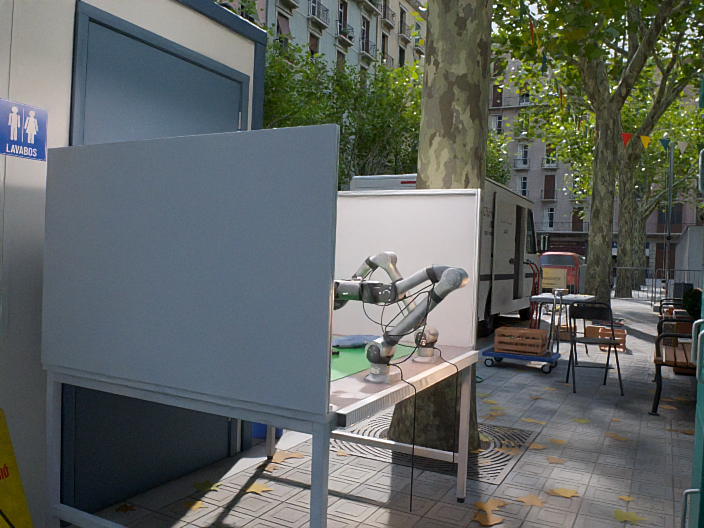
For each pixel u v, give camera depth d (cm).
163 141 178.3
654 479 312.3
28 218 219.4
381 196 300.8
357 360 233.2
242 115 324.7
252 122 335.0
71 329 196.9
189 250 173.3
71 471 236.7
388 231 299.0
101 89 244.6
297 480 297.2
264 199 161.2
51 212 202.0
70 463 236.1
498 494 287.5
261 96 339.3
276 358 159.1
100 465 251.1
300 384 155.6
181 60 284.2
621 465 333.7
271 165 160.2
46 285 203.0
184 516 250.6
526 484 301.9
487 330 883.4
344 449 346.7
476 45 352.3
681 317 699.6
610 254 1227.4
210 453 313.7
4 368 212.6
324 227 152.6
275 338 159.3
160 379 178.3
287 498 274.4
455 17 351.8
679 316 714.9
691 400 503.9
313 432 155.6
